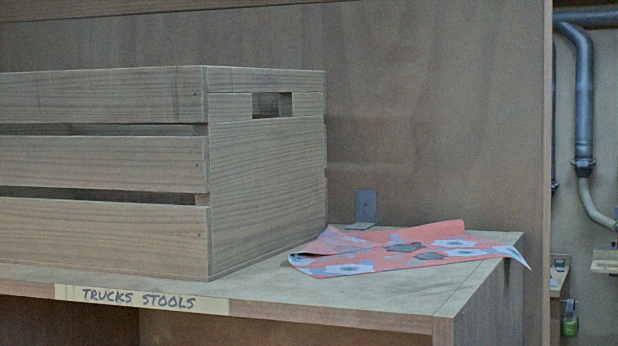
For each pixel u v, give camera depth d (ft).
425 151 3.701
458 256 3.023
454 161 3.655
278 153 3.125
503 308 3.048
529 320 3.593
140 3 4.197
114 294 2.643
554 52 15.623
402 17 3.685
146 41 4.204
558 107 16.024
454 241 3.330
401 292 2.509
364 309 2.322
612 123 15.675
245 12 3.977
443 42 3.625
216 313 2.505
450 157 3.660
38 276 2.834
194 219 2.690
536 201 3.535
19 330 3.498
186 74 2.652
